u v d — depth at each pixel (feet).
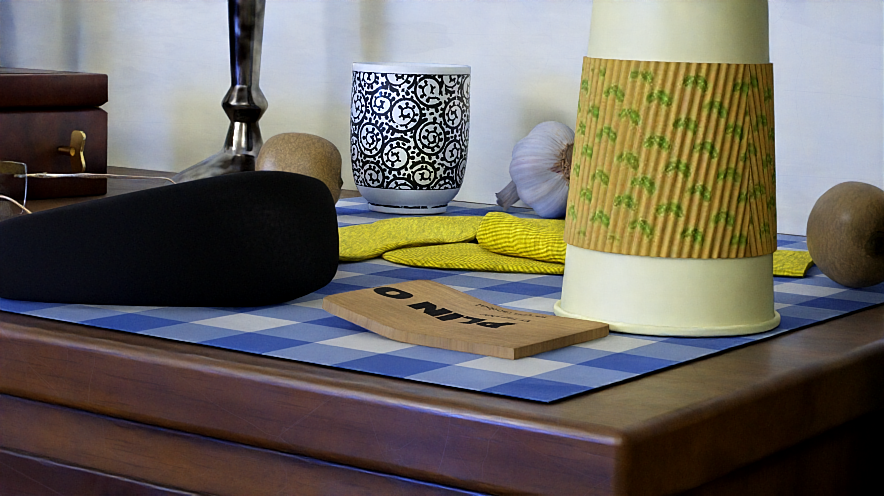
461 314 2.352
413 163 3.534
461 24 3.942
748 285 2.352
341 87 4.137
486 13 3.904
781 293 2.719
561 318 2.356
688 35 2.301
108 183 4.064
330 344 2.206
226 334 2.251
